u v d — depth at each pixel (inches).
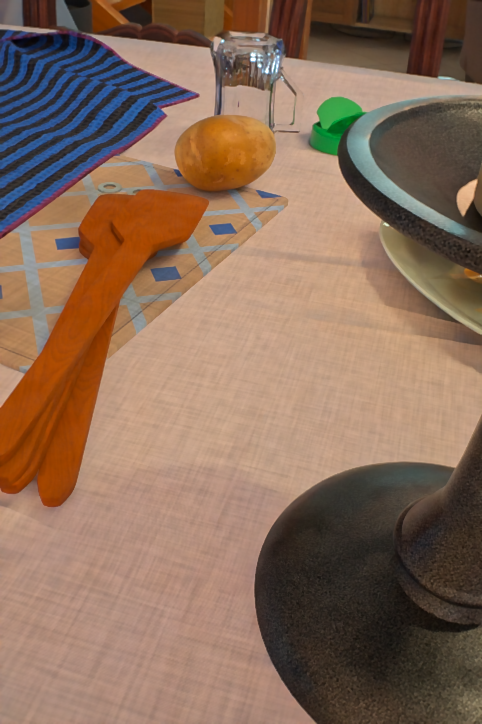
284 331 17.07
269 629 10.27
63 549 11.49
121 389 14.92
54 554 11.40
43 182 22.80
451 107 8.56
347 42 182.44
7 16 48.27
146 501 12.45
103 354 15.26
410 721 8.97
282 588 10.60
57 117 28.44
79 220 20.95
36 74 32.13
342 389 15.38
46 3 42.06
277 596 10.54
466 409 15.08
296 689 9.60
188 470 13.12
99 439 13.65
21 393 12.98
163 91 31.88
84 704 9.37
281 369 15.83
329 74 33.70
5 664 9.76
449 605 9.99
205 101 31.43
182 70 33.88
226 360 15.98
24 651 9.96
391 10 185.84
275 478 13.10
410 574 9.87
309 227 21.81
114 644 10.17
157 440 13.73
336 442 14.00
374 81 33.27
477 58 133.02
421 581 9.73
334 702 9.28
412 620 9.95
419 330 17.48
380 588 10.37
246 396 14.99
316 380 15.59
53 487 12.09
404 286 19.21
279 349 16.45
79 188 22.83
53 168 23.80
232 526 12.11
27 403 12.77
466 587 9.50
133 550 11.57
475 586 9.48
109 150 25.44
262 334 16.91
